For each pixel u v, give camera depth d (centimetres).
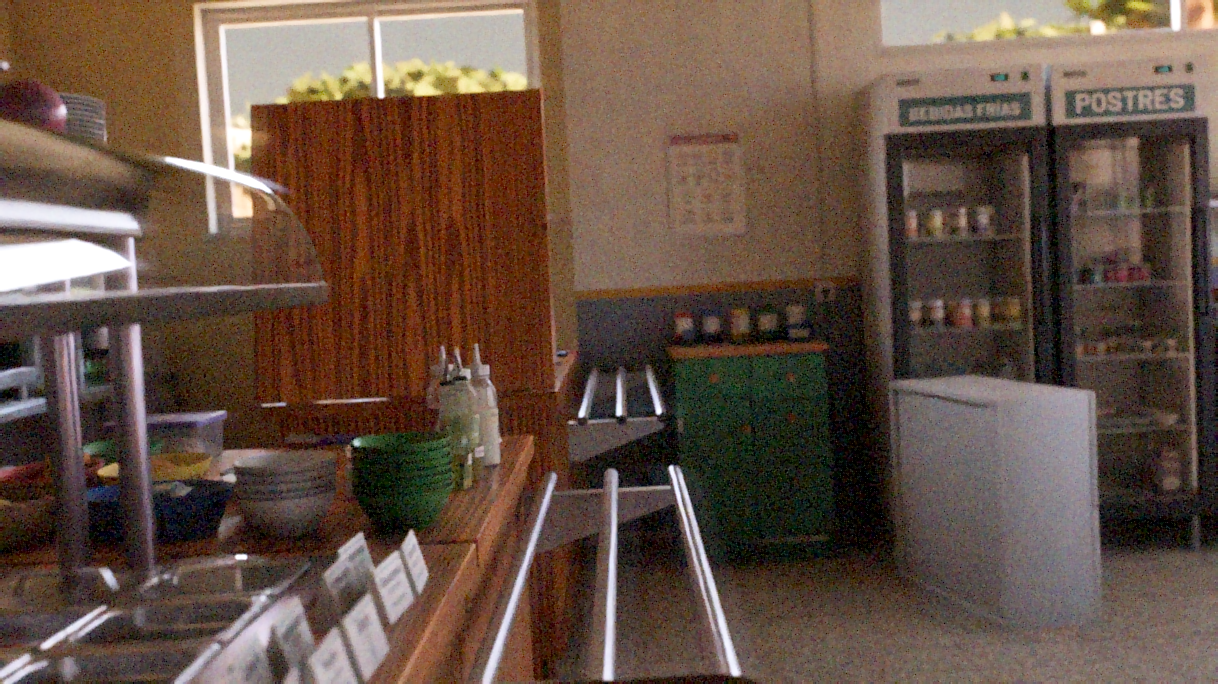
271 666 102.9
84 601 133.8
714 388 487.9
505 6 537.2
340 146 354.4
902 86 461.4
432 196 352.1
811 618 417.0
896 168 462.5
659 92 525.7
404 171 353.1
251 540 164.1
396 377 346.2
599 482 536.3
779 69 524.5
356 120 355.2
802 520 490.8
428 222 351.2
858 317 530.6
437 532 162.8
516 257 349.5
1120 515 471.6
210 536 168.2
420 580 133.4
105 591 137.8
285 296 133.3
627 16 523.9
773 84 524.9
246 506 162.5
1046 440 389.6
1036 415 388.3
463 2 534.2
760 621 416.5
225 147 539.8
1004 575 389.1
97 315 85.4
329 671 95.6
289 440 252.3
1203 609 403.2
